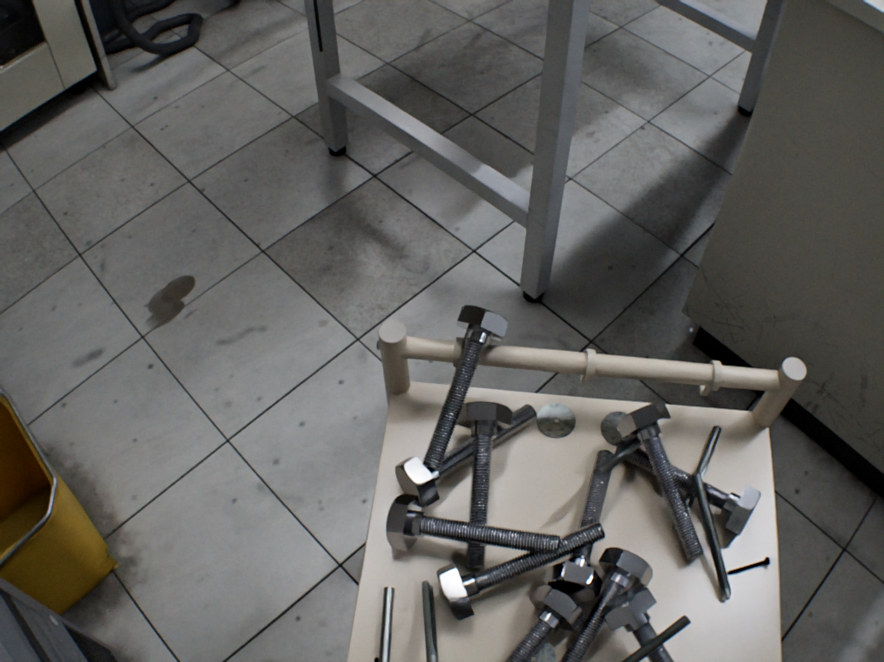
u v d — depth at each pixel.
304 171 1.654
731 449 0.715
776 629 0.609
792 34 0.836
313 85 1.835
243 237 1.546
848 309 1.028
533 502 0.690
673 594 0.635
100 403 1.322
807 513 1.188
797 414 1.262
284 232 1.552
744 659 0.596
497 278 1.478
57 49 1.669
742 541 0.660
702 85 1.845
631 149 1.693
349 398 1.330
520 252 1.515
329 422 1.303
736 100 1.814
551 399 0.751
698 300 1.288
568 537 0.627
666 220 1.566
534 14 2.022
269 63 1.899
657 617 0.623
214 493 1.226
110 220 1.586
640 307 1.437
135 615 1.100
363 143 1.703
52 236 1.565
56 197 1.637
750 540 0.660
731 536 0.664
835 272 1.011
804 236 1.021
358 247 1.525
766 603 0.624
